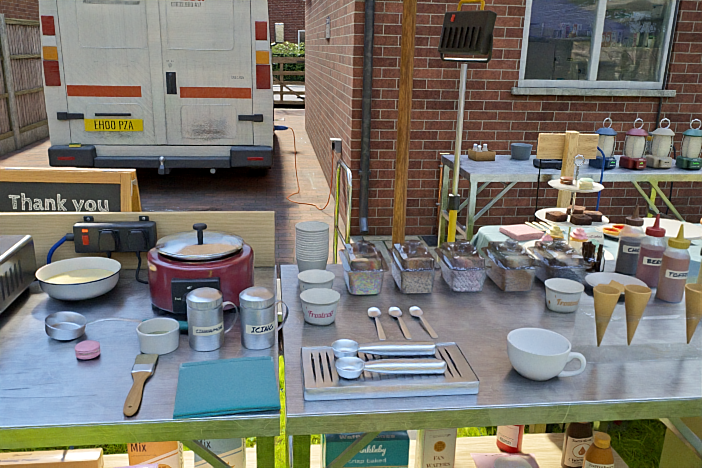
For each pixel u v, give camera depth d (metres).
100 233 1.538
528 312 1.416
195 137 5.925
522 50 4.663
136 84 5.729
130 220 1.590
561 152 2.920
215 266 1.318
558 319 1.382
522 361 1.105
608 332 1.324
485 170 3.071
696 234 2.049
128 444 1.542
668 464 1.911
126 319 1.261
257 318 1.194
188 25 5.631
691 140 3.191
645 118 4.893
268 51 5.761
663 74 4.836
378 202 4.853
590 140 2.918
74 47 5.581
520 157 3.382
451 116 4.719
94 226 1.544
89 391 1.057
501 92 4.708
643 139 3.154
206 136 5.934
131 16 5.558
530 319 1.379
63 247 1.591
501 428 1.786
